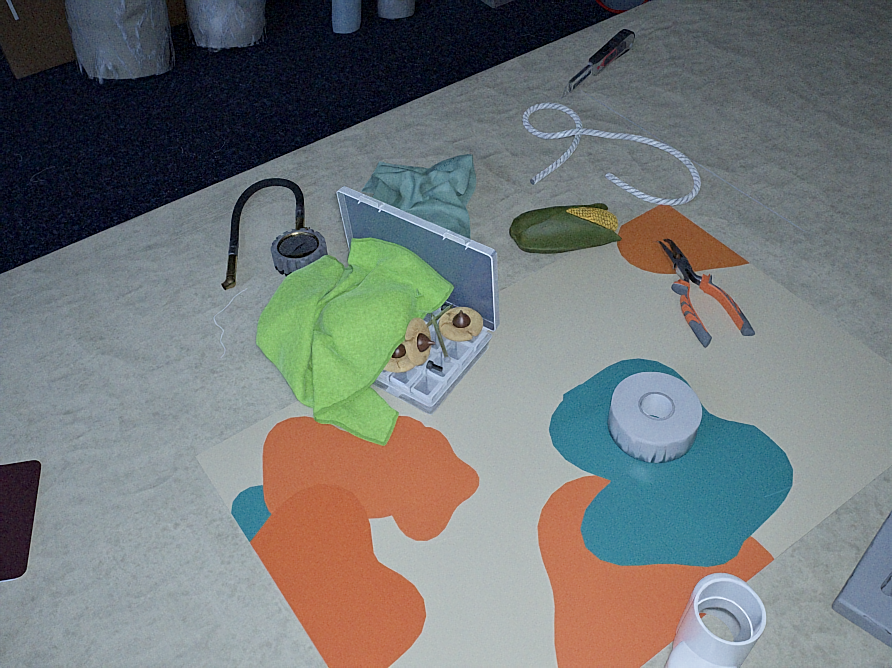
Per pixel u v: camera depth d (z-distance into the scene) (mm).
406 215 1000
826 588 851
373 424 988
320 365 1005
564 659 809
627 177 1275
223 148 2730
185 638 833
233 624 841
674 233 1191
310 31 3187
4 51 2944
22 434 995
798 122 1356
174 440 985
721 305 1101
